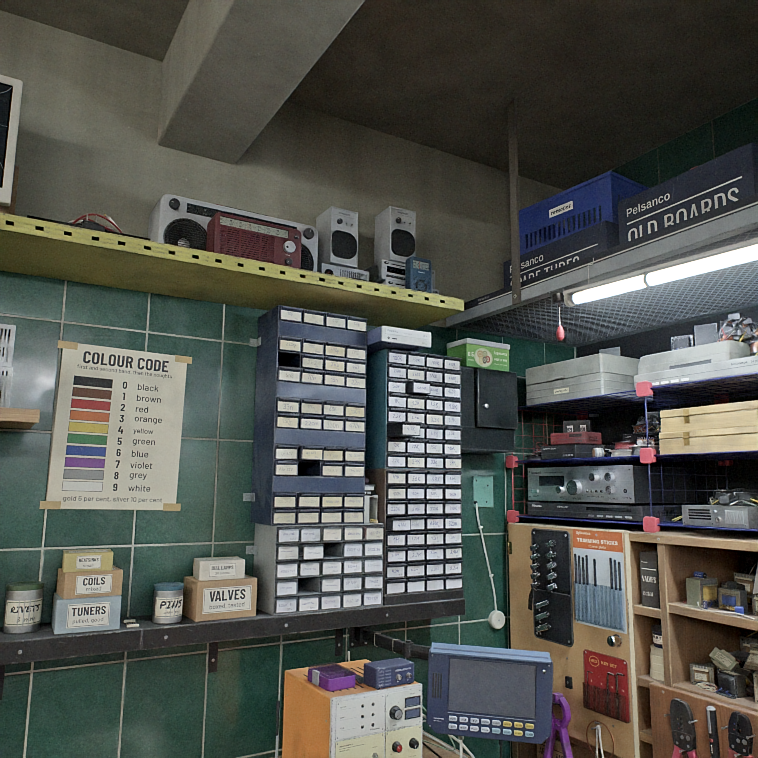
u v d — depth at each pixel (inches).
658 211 67.61
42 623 60.46
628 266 63.62
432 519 75.64
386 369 75.43
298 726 60.84
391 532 72.75
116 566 64.21
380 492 74.14
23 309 63.03
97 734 61.53
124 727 62.74
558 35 68.49
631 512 72.95
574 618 76.28
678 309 78.54
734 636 71.94
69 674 61.03
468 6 64.50
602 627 72.73
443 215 90.77
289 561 68.94
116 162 69.39
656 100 79.72
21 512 60.77
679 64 72.96
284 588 65.85
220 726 67.14
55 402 63.45
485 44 69.98
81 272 62.79
